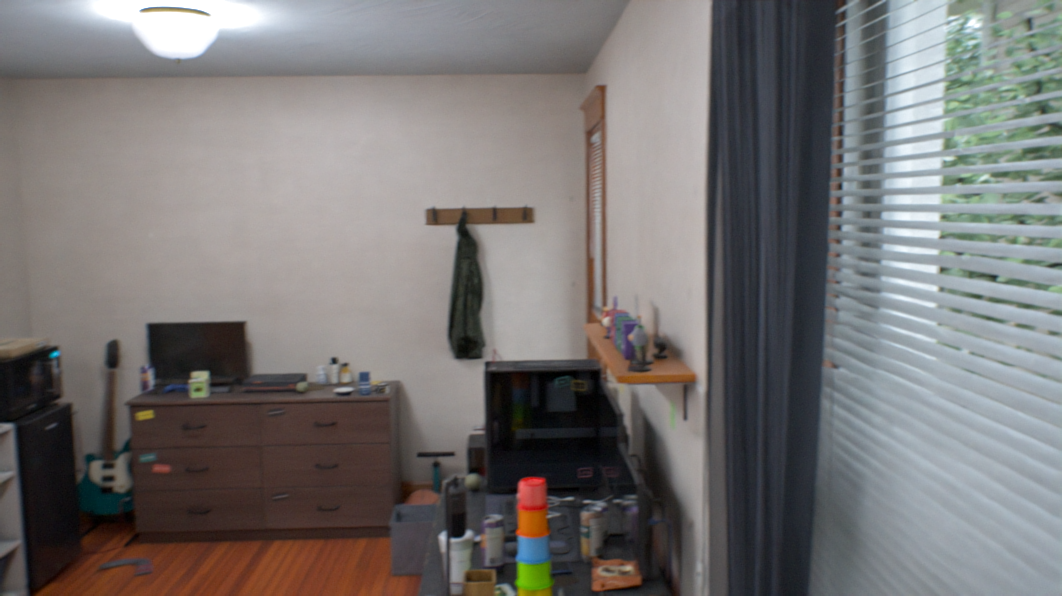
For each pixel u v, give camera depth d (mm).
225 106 5118
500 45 4213
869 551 1245
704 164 2142
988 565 937
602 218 4255
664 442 2766
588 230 5071
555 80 5165
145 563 4640
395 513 4649
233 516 4900
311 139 5154
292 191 5182
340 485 4901
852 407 1300
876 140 1394
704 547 2209
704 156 2141
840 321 1324
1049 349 814
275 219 5196
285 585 4376
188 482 4871
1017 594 874
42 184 5130
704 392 2169
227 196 5173
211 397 4881
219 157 5147
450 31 3857
